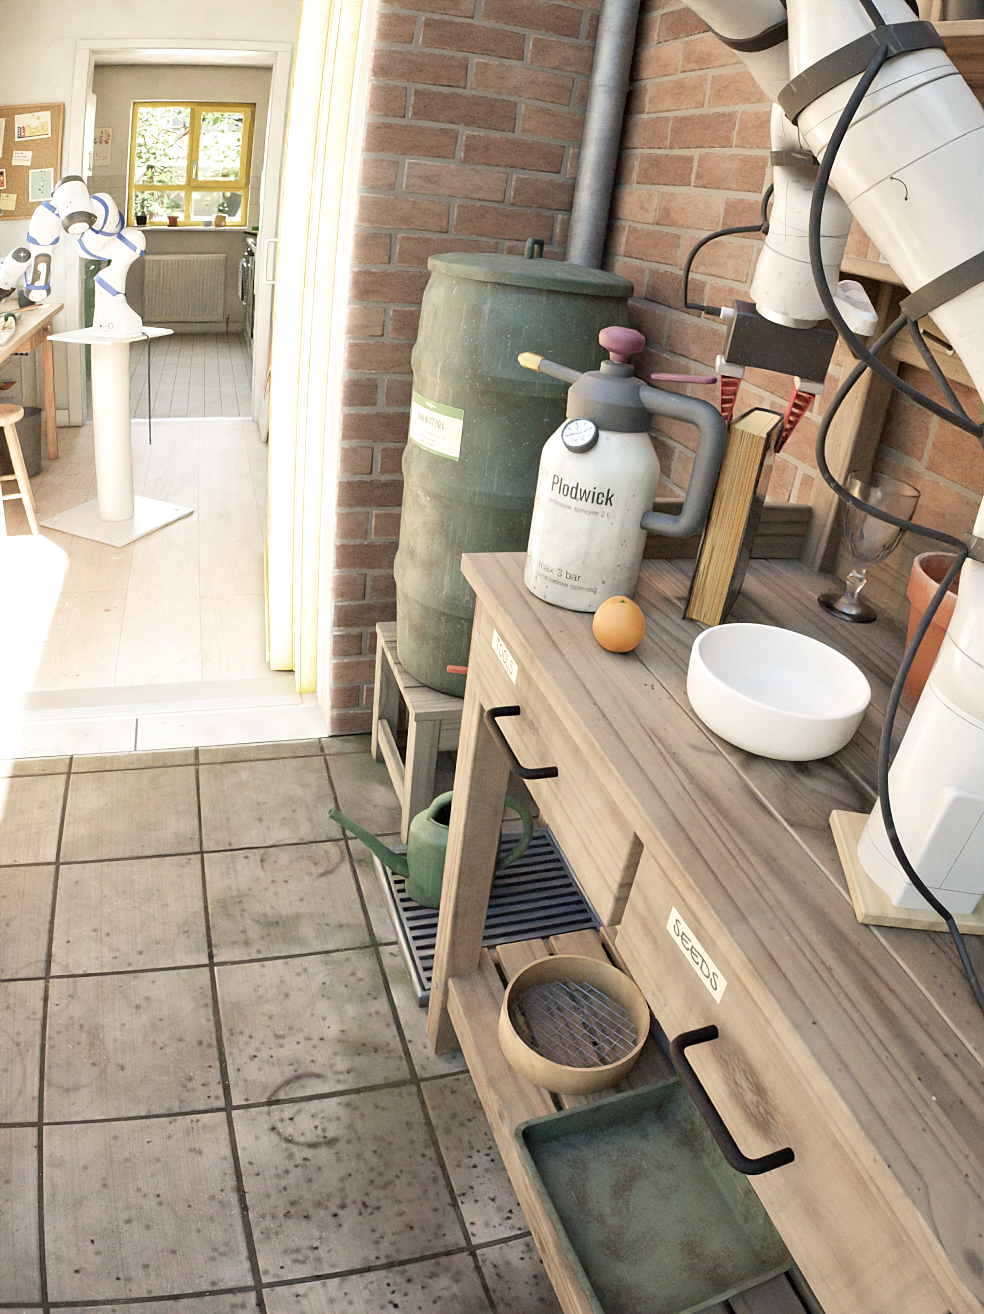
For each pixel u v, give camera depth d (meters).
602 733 0.668
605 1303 0.811
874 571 0.986
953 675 0.458
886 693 0.789
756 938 0.490
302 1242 1.019
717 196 1.265
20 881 1.519
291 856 1.718
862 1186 0.376
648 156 1.446
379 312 1.617
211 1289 0.928
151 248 6.630
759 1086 0.469
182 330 7.098
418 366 1.419
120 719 2.040
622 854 0.635
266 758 1.996
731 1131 0.497
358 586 1.920
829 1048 0.418
